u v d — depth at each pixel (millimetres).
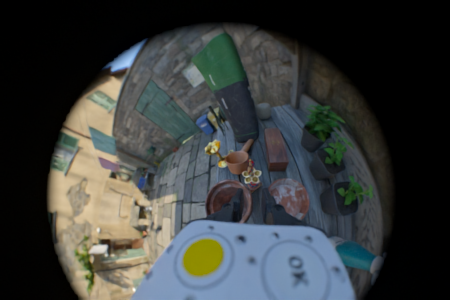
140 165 2813
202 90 982
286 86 194
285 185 217
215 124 1618
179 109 1332
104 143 348
